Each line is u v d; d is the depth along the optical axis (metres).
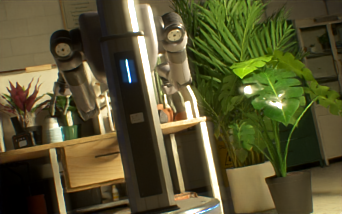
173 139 3.400
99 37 1.940
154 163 1.786
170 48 2.123
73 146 2.500
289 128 5.570
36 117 3.001
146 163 1.783
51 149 2.477
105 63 1.827
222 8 3.127
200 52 3.244
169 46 2.115
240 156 2.549
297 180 2.685
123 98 1.800
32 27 5.558
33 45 5.534
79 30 2.025
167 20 2.061
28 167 4.813
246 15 2.975
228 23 3.090
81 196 4.870
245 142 2.538
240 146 2.552
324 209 2.772
